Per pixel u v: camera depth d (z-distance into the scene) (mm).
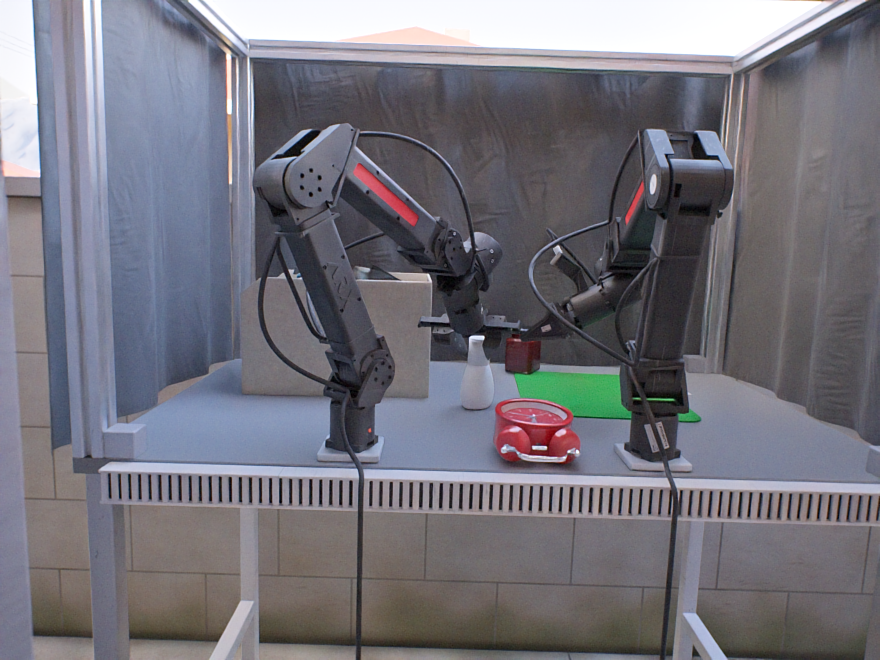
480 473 822
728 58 1388
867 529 1691
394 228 862
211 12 1177
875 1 973
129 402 1013
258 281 1133
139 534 1697
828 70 1143
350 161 787
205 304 1297
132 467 804
